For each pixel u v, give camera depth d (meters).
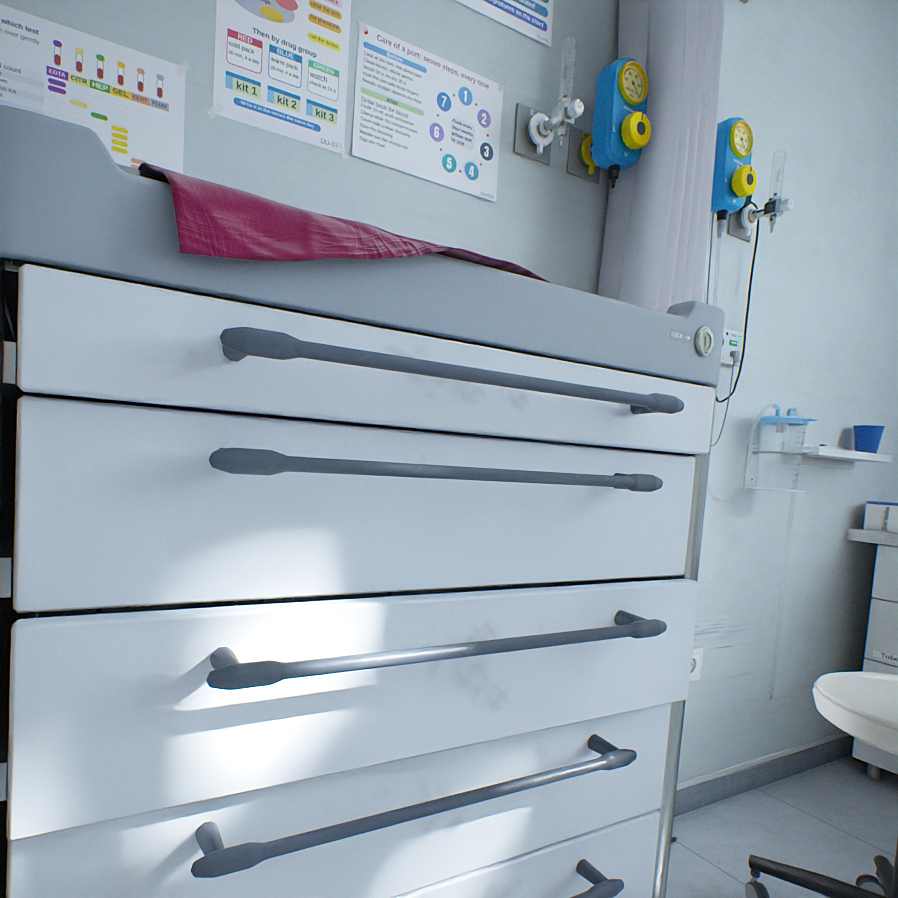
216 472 0.404
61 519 0.364
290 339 0.364
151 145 0.866
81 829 0.385
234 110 0.916
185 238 0.359
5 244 0.333
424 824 0.513
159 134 0.870
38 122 0.334
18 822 0.351
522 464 0.528
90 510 0.371
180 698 0.389
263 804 0.442
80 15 0.813
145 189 0.362
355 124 1.007
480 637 0.500
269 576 0.428
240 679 0.363
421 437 0.477
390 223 1.055
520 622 0.520
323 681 0.436
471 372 0.428
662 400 0.525
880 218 1.814
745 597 1.661
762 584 1.694
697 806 1.628
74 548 0.368
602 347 0.550
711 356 0.624
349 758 0.452
